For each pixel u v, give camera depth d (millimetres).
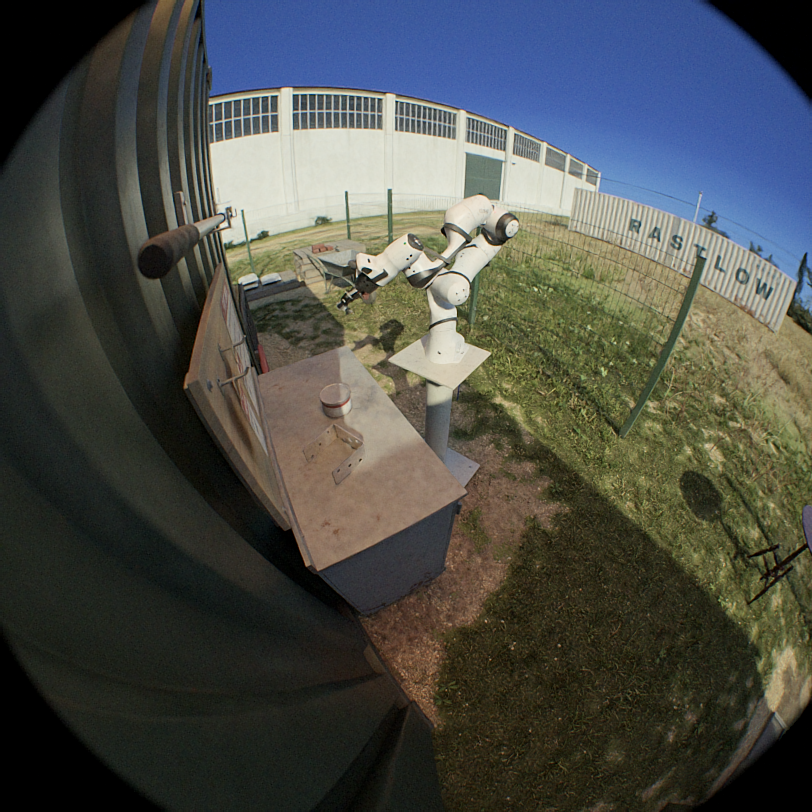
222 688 146
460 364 1272
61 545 67
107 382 151
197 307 556
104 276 184
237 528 476
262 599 320
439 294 1060
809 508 655
